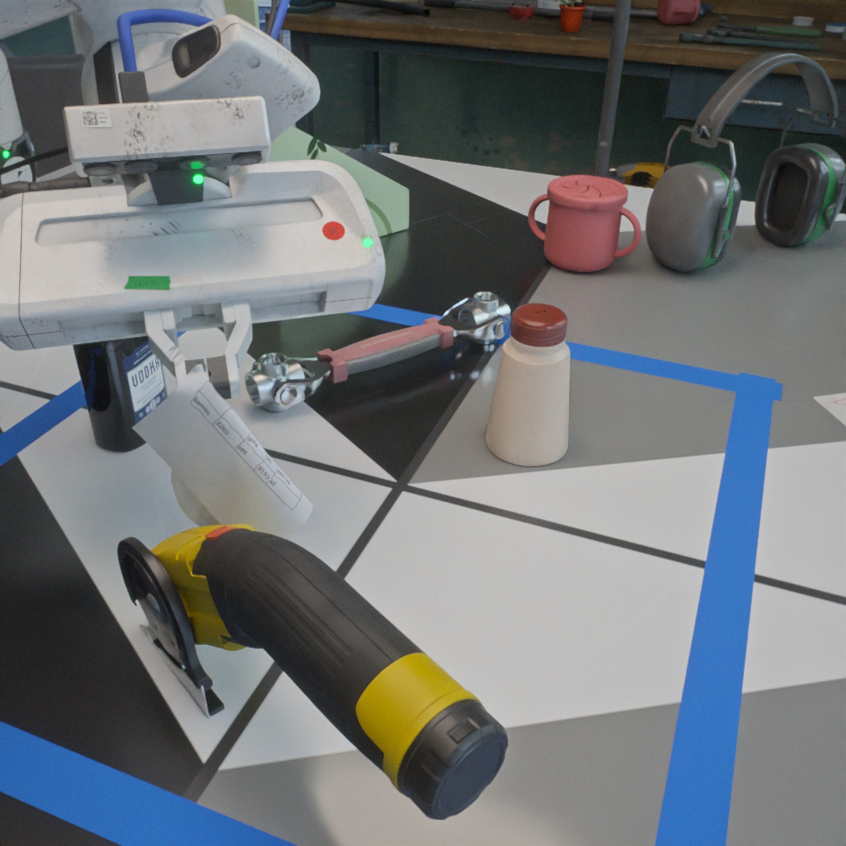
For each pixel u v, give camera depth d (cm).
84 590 50.4
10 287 40.7
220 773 40.5
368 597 50.3
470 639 47.8
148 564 40.7
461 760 27.1
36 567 51.9
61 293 41.1
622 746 42.2
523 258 93.8
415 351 71.6
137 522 55.6
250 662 46.1
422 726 27.7
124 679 45.0
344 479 59.9
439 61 277.5
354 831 38.2
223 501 44.3
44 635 47.4
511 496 58.6
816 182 91.5
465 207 107.2
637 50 198.7
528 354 57.9
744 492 59.5
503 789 40.1
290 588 32.7
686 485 60.0
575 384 71.4
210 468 43.4
